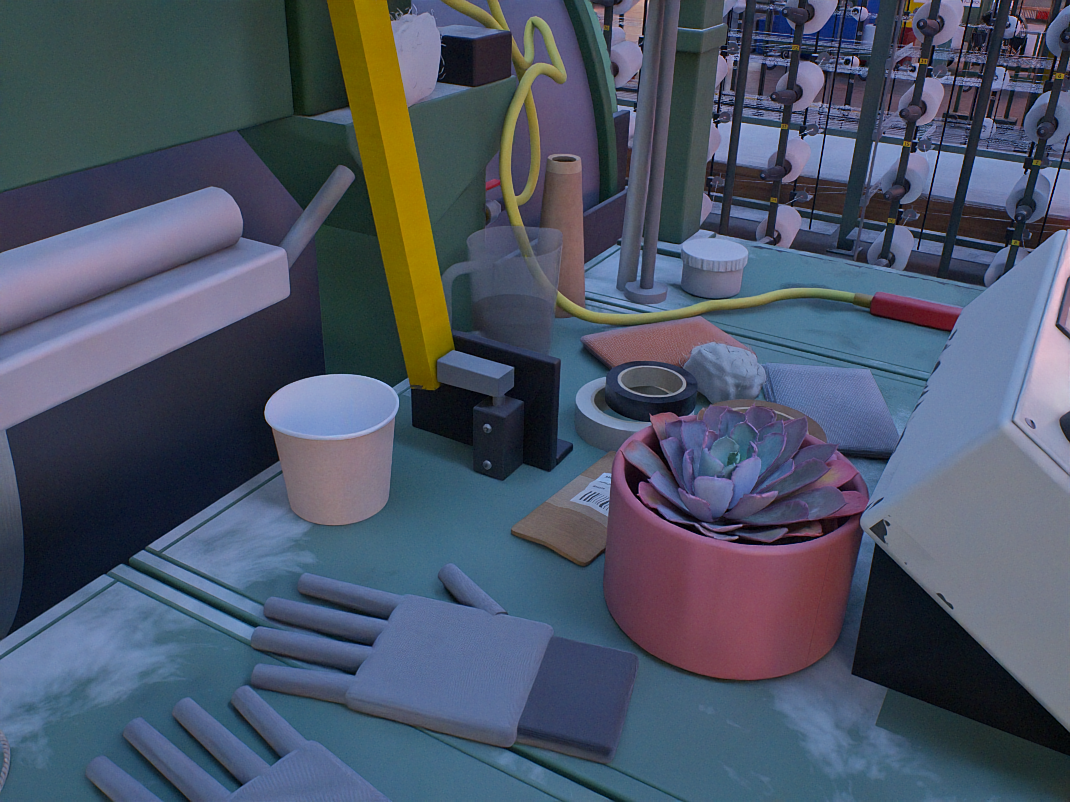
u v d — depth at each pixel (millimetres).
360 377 768
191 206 669
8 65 595
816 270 1233
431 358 778
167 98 703
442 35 939
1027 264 701
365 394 771
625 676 585
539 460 805
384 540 719
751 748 555
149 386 1093
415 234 750
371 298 983
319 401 773
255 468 1305
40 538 1074
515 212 991
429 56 854
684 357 966
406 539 721
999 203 4002
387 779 531
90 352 587
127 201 1037
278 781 509
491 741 549
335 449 694
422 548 712
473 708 558
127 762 536
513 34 1462
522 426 795
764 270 1229
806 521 586
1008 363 524
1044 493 456
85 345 582
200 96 728
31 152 623
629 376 880
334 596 647
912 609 568
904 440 573
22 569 1083
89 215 1008
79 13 626
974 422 486
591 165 1616
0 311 554
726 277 1128
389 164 719
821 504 583
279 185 1172
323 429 782
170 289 638
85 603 651
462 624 617
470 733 551
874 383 936
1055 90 2991
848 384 933
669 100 1037
